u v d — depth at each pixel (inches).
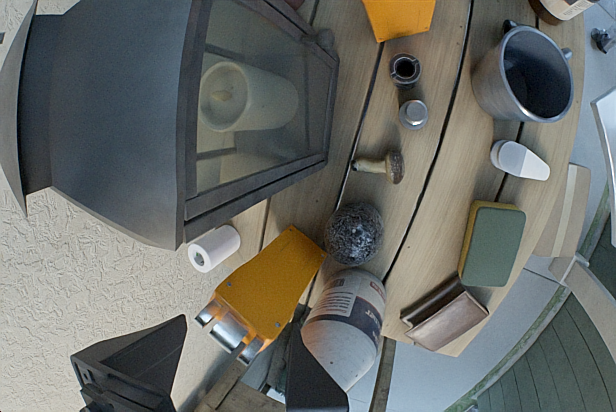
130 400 1.97
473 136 9.02
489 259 8.98
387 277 12.33
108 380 2.16
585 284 20.56
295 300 9.21
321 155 10.30
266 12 4.22
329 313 9.38
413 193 10.66
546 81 5.54
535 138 7.86
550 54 4.46
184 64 2.71
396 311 12.62
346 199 11.81
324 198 12.17
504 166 7.97
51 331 5.27
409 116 7.54
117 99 2.36
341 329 8.54
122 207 2.91
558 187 7.87
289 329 45.52
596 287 17.67
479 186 9.50
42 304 4.97
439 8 7.70
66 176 2.26
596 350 15.75
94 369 2.23
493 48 5.55
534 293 34.14
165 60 2.51
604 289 16.54
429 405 50.71
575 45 5.21
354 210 10.03
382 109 10.08
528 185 8.55
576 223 22.44
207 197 4.22
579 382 15.70
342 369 7.52
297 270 10.64
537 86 6.30
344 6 9.07
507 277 8.83
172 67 2.59
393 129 10.18
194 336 18.24
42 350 4.50
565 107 4.48
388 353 32.26
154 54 2.39
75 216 6.55
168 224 3.38
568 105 4.37
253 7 3.79
